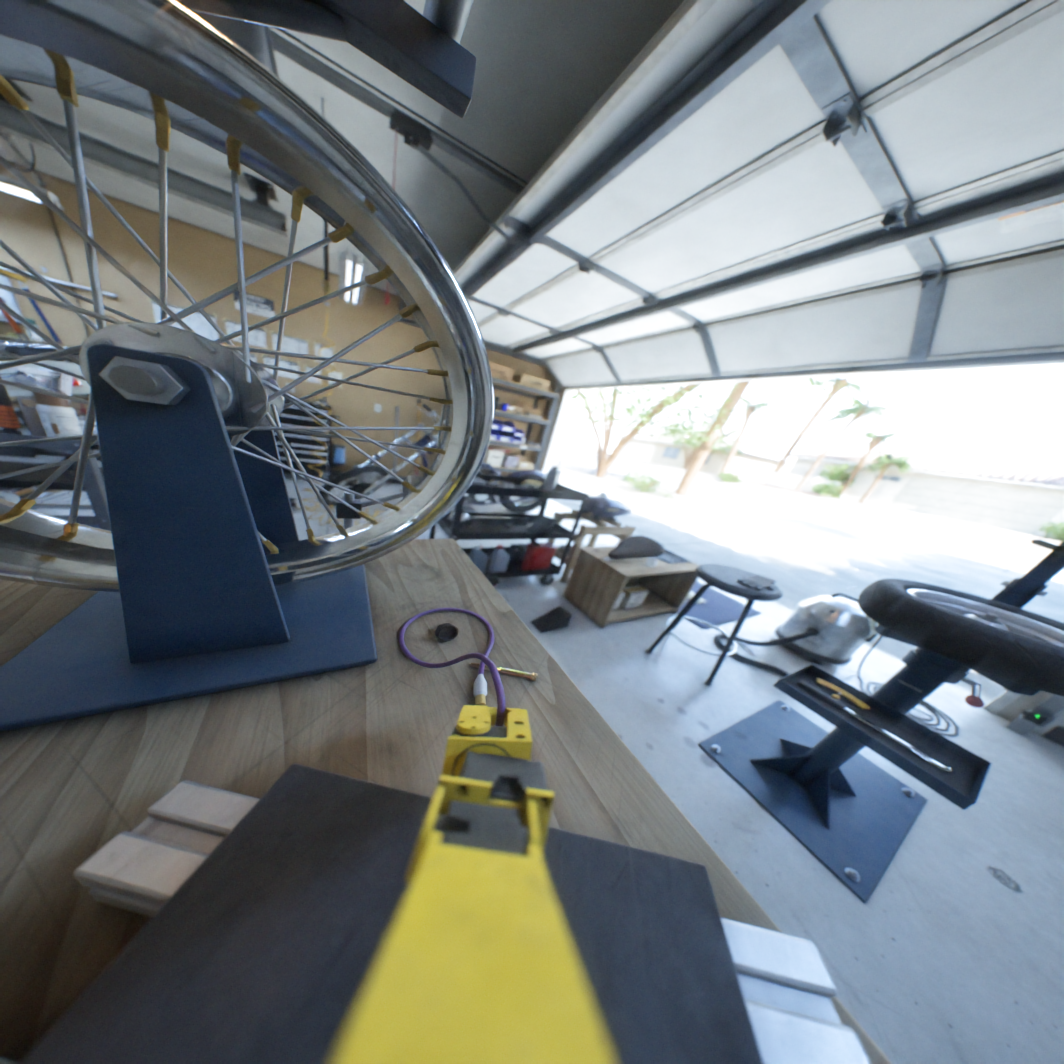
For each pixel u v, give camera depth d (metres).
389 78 1.275
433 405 4.349
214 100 0.180
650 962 0.132
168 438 0.196
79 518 1.052
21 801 0.174
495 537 1.734
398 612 0.397
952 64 0.766
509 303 2.649
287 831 0.152
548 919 0.063
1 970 0.126
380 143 1.593
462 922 0.059
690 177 1.195
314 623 0.333
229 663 0.267
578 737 0.270
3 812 0.169
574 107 1.263
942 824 0.999
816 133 0.967
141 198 2.495
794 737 1.230
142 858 0.139
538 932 0.060
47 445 0.944
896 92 0.837
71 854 0.159
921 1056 0.573
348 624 0.340
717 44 0.807
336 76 1.170
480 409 0.309
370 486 2.944
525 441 4.940
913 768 0.660
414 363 4.007
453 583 0.492
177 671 0.252
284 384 3.573
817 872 0.819
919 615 0.724
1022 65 0.751
